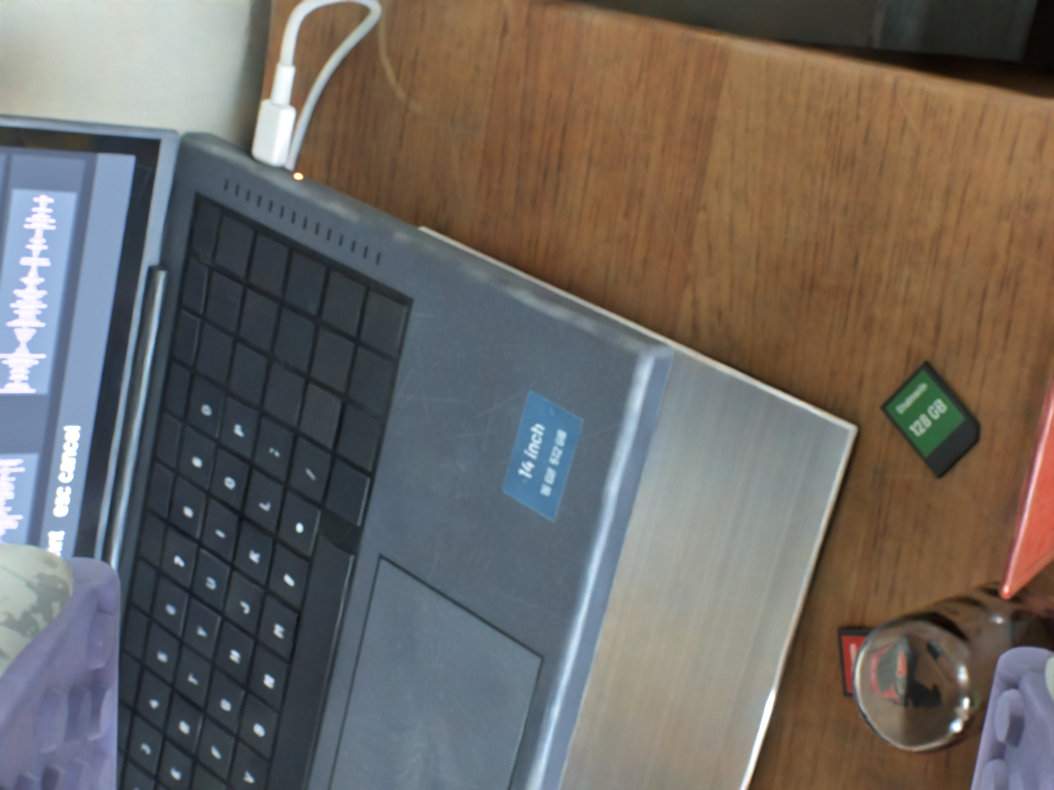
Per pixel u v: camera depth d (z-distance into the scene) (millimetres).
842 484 627
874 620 624
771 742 658
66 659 87
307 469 602
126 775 690
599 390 517
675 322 668
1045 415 489
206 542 643
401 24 746
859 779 634
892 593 618
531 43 700
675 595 673
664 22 669
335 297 585
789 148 627
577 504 526
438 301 556
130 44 774
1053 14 1334
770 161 633
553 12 691
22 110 744
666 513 672
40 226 613
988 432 588
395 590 581
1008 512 586
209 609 647
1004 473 586
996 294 581
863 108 606
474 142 725
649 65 664
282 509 614
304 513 606
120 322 645
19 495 650
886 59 1049
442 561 566
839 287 620
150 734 677
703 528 661
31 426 641
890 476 614
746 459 646
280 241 601
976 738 602
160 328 649
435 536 567
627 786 698
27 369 632
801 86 622
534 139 704
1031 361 575
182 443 647
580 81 686
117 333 646
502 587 550
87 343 641
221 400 629
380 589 586
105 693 93
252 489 623
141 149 623
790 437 632
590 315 523
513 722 552
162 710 670
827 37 1179
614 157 679
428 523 568
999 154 576
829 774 643
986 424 588
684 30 654
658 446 671
